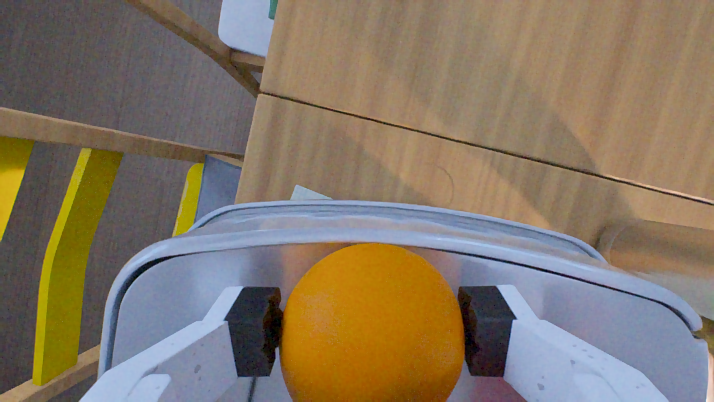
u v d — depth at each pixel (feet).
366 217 0.455
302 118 1.225
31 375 3.949
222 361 0.270
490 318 0.268
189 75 3.642
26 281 3.861
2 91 3.697
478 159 1.223
